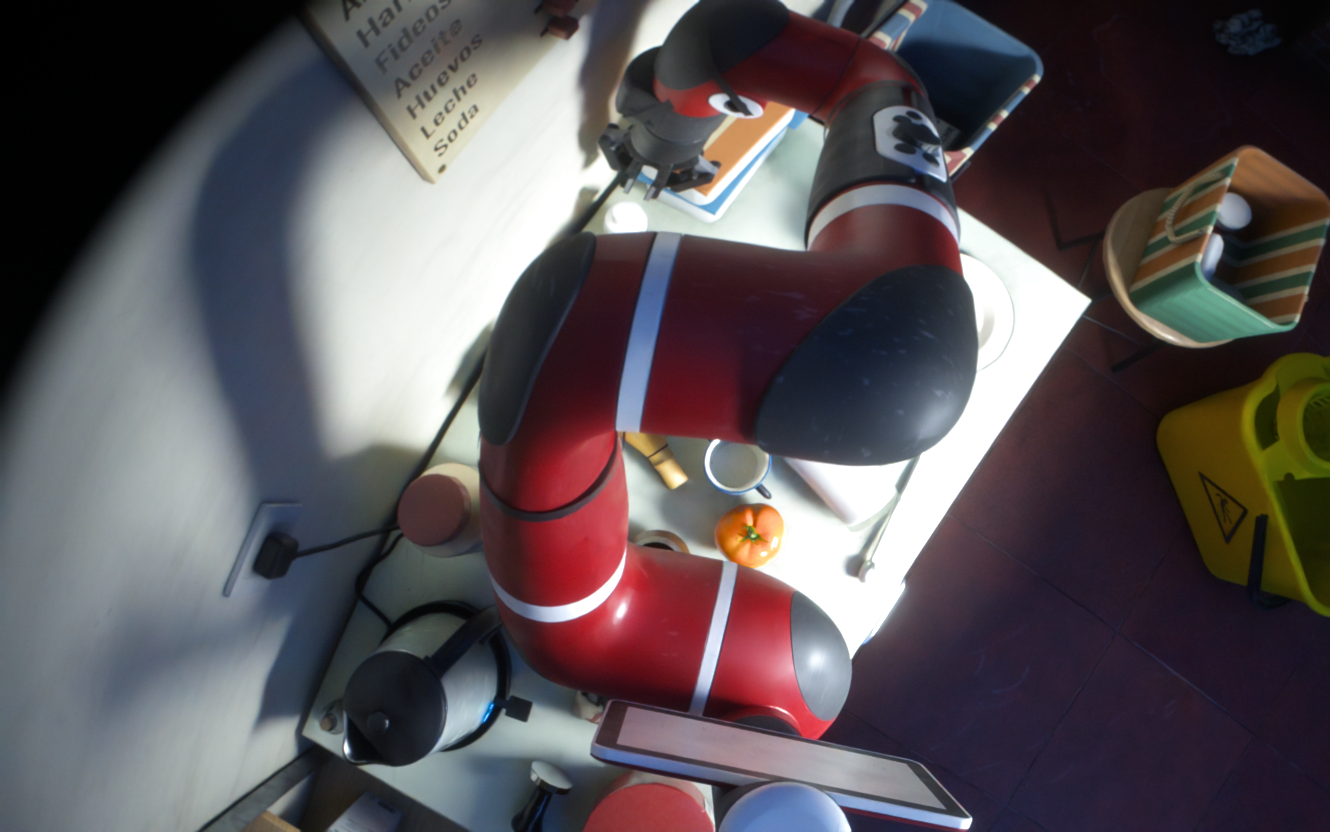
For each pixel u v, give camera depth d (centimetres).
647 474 102.0
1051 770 210.4
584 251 33.6
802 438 41.1
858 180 45.0
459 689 87.8
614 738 59.4
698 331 36.1
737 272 36.2
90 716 43.0
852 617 113.7
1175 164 173.6
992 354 106.3
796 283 37.1
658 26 62.4
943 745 202.2
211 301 33.6
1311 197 117.9
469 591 100.1
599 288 34.2
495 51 40.5
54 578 31.8
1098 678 206.8
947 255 43.7
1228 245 138.3
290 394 51.6
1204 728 217.5
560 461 43.1
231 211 29.4
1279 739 224.0
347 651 97.4
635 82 56.8
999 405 110.1
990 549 192.1
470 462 95.4
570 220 86.6
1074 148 167.6
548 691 106.4
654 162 71.6
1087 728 209.7
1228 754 221.3
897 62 55.3
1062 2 153.4
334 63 27.5
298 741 102.2
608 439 48.4
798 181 94.6
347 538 76.0
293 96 26.7
